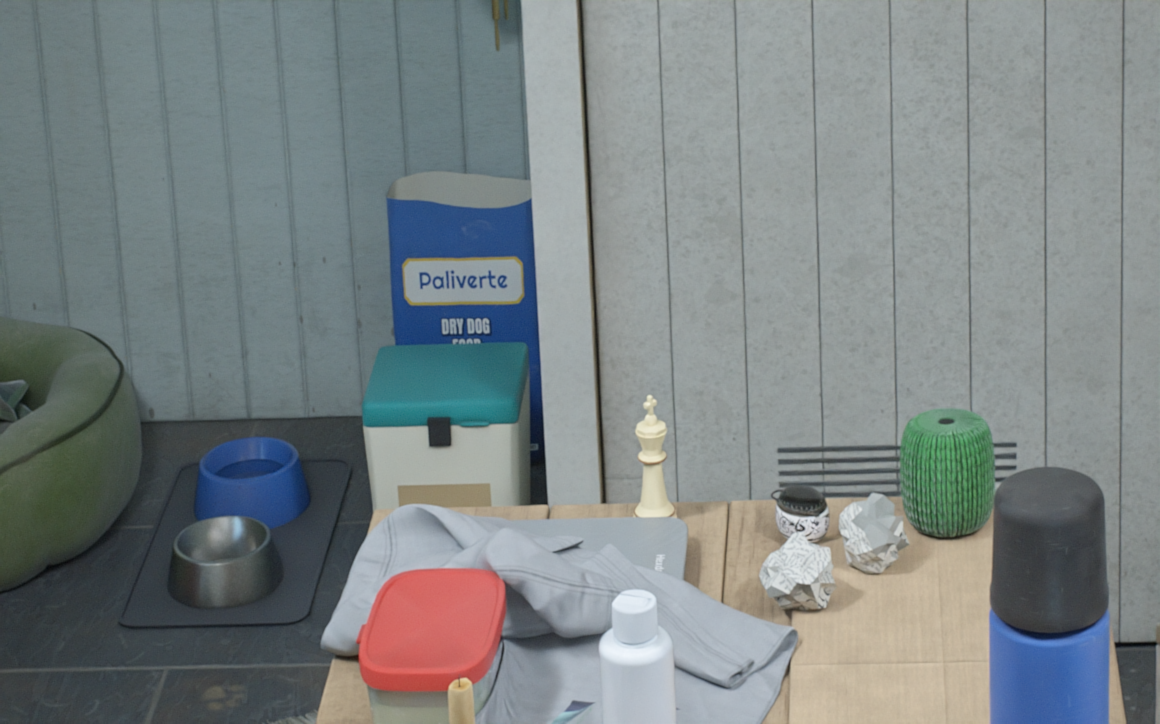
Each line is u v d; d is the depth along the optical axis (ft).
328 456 16.640
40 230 16.824
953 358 14.006
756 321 14.018
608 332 14.084
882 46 13.587
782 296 13.973
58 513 15.476
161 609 15.265
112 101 16.572
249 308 16.878
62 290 16.930
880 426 14.131
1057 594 6.532
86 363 16.034
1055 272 13.848
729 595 8.304
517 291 16.083
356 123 16.514
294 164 16.609
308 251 16.754
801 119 13.714
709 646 7.983
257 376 16.997
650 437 8.551
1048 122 13.640
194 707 14.461
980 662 7.897
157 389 17.062
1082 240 13.794
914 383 14.056
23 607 15.390
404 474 14.818
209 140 16.601
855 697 7.786
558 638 8.046
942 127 13.680
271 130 16.559
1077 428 14.067
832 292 13.950
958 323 13.954
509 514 8.781
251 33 16.403
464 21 16.300
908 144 13.715
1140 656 14.353
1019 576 6.548
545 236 13.831
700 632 8.023
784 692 7.858
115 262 16.851
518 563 7.916
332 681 8.038
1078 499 6.535
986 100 13.629
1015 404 14.053
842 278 13.927
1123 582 14.282
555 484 14.194
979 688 7.788
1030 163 13.703
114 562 15.741
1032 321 13.926
